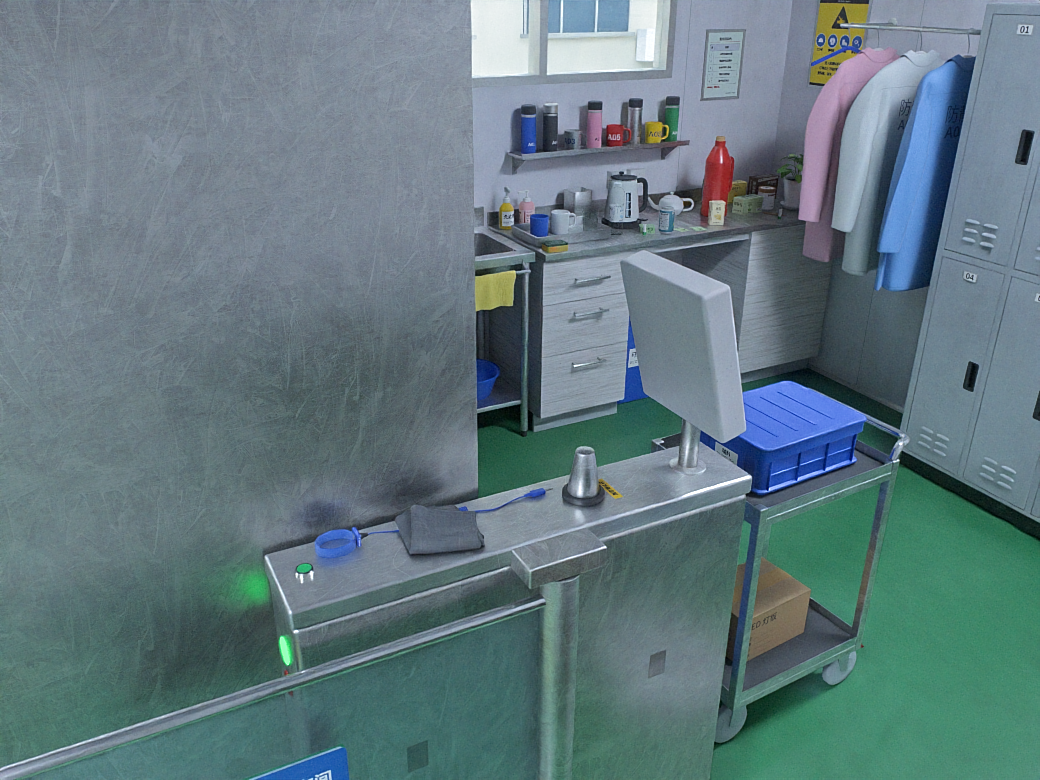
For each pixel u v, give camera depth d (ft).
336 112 4.183
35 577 4.338
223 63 3.881
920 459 11.887
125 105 3.765
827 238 12.501
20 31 3.500
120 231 3.939
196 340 4.275
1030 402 10.326
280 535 4.886
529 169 13.233
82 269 3.924
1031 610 9.427
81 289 3.953
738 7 13.875
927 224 11.437
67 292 3.931
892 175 11.034
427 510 5.026
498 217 13.231
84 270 3.930
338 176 4.299
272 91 4.017
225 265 4.207
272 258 4.298
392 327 4.733
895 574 9.999
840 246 12.827
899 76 11.212
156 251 4.040
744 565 8.361
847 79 11.730
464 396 5.108
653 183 14.362
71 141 3.722
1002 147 10.056
